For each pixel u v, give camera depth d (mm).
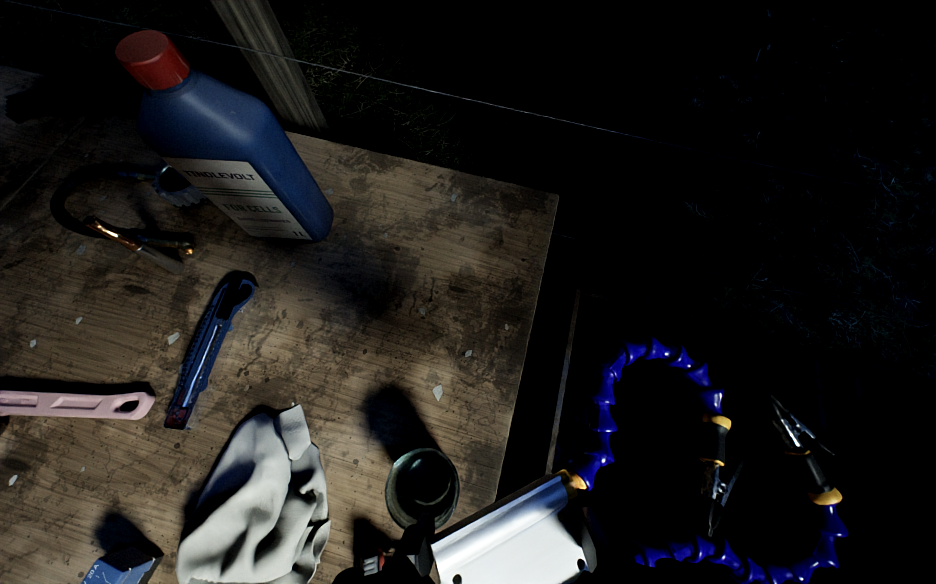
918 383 667
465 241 461
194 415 364
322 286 433
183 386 371
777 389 727
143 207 470
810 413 643
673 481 943
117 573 288
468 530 167
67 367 390
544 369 828
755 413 767
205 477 352
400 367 397
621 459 942
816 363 661
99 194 477
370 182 494
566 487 187
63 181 484
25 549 326
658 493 921
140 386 384
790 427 216
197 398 365
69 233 453
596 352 1049
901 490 911
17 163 494
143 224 461
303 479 350
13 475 349
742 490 749
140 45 247
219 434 367
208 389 373
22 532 331
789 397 695
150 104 270
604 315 773
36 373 386
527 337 414
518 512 176
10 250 442
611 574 133
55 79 557
